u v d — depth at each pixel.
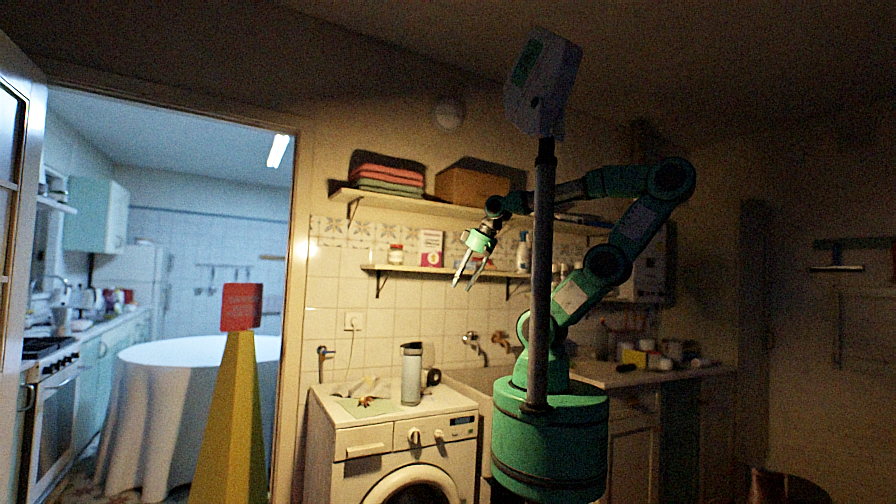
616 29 1.872
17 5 1.398
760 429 2.747
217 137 3.714
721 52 2.011
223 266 5.430
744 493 2.287
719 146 3.199
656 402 2.180
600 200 2.853
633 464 2.085
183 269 5.207
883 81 2.205
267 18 1.794
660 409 2.197
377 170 1.792
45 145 3.132
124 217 4.266
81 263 4.099
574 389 1.197
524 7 1.753
